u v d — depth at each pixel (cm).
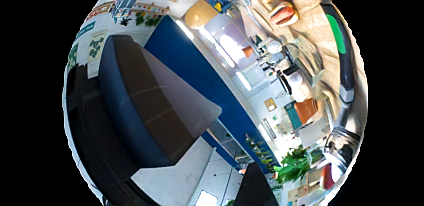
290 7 10.6
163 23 383.7
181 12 420.1
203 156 536.9
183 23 455.1
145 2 208.1
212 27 810.8
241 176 667.7
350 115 7.4
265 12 25.8
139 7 200.4
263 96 527.1
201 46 462.2
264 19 33.8
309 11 7.9
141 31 338.4
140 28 321.5
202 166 495.3
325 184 10.0
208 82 451.1
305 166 273.5
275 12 17.1
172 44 420.2
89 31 74.3
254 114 560.6
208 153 574.1
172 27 382.8
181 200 305.4
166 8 318.3
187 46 406.1
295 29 18.3
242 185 7.6
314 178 21.7
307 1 6.0
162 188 289.8
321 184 12.1
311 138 28.7
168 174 347.7
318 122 27.0
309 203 11.3
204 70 431.6
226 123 512.7
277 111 535.1
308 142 29.4
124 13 70.6
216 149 616.7
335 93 13.6
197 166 474.3
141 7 217.5
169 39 413.0
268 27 36.2
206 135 586.4
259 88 516.8
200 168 479.5
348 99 6.0
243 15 65.5
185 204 301.2
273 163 514.6
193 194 351.7
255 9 33.3
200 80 457.5
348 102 6.2
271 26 34.0
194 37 458.4
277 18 17.4
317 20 7.7
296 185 363.8
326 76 15.7
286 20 15.9
